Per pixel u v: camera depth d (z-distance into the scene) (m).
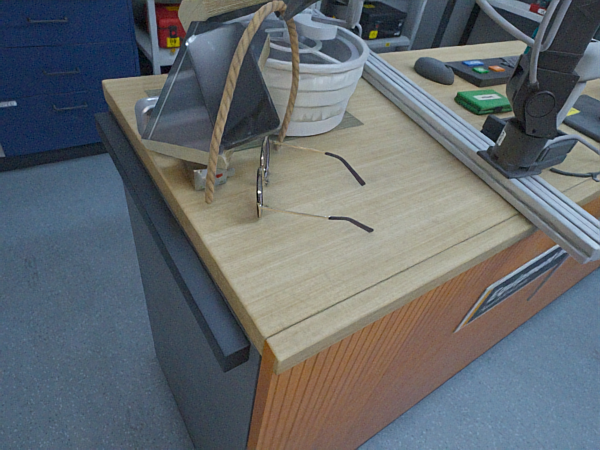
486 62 1.044
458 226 0.518
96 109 1.843
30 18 1.495
